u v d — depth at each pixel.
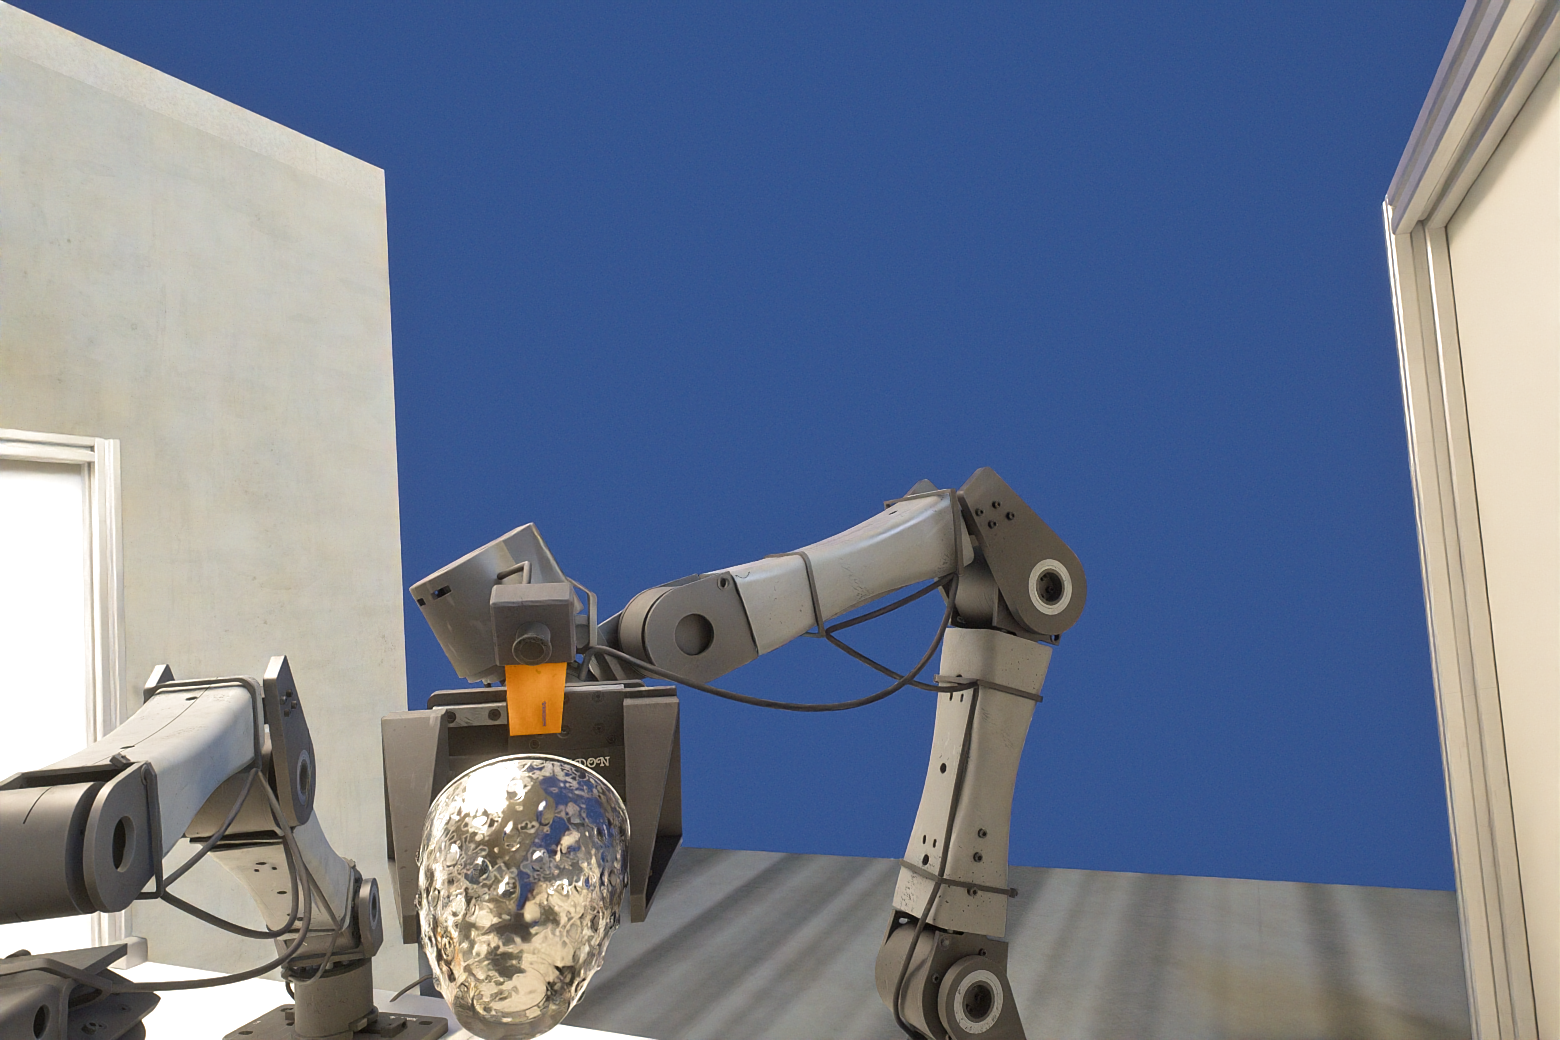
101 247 2.140
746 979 3.209
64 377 2.048
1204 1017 2.742
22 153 2.013
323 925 0.829
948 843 0.634
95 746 0.524
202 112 2.387
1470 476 0.620
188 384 2.293
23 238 2.000
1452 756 0.619
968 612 0.708
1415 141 0.542
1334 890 3.662
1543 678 0.515
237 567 2.364
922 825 0.674
